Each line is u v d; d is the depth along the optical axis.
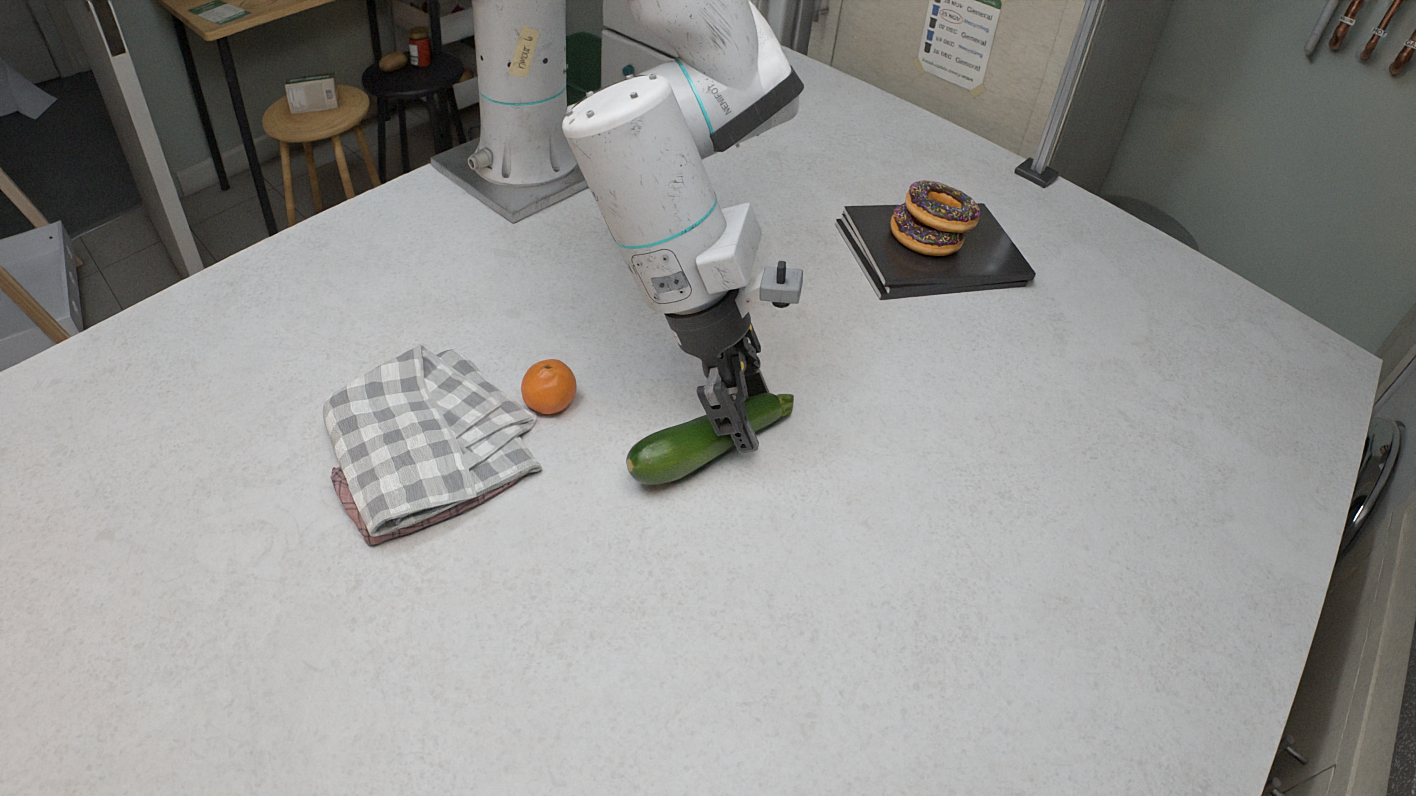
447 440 0.782
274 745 0.589
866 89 1.512
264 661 0.639
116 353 0.871
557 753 0.619
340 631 0.670
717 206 0.721
